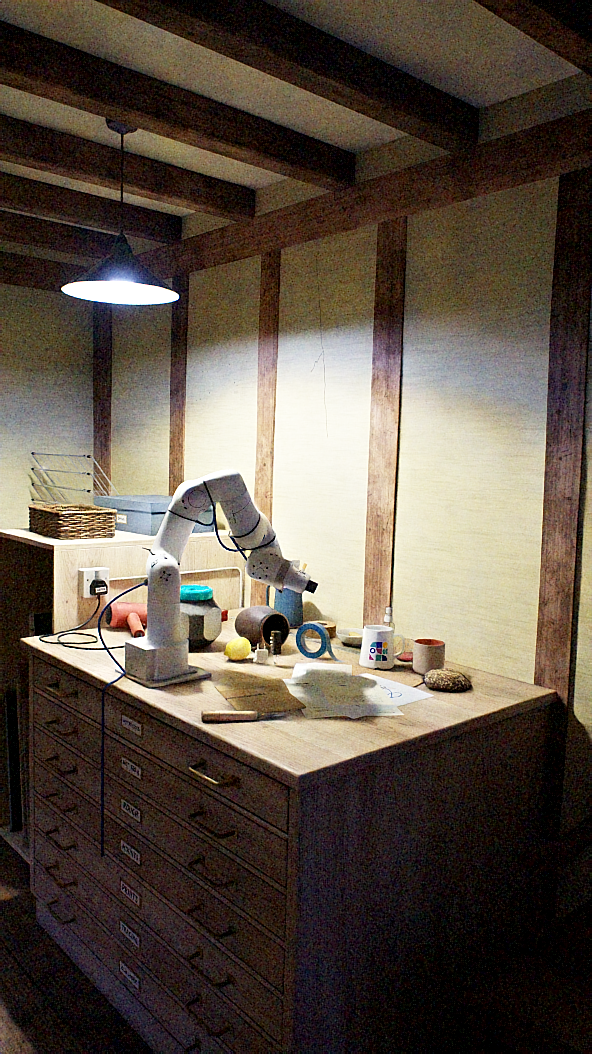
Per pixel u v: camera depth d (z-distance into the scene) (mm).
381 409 2318
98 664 2043
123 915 1932
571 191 1844
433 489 2196
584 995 1493
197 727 1616
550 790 1953
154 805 1798
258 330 2741
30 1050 1873
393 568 2320
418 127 1938
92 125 2207
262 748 1503
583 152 1817
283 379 2653
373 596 2374
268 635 2296
